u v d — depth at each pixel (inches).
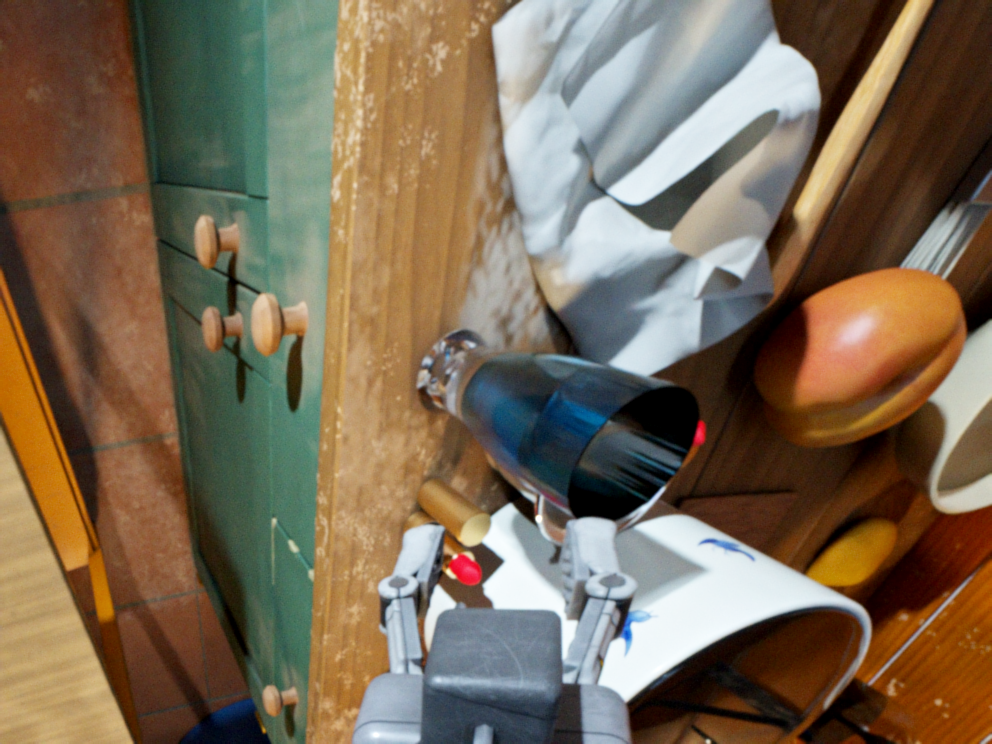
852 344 12.20
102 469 42.74
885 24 10.57
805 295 13.66
